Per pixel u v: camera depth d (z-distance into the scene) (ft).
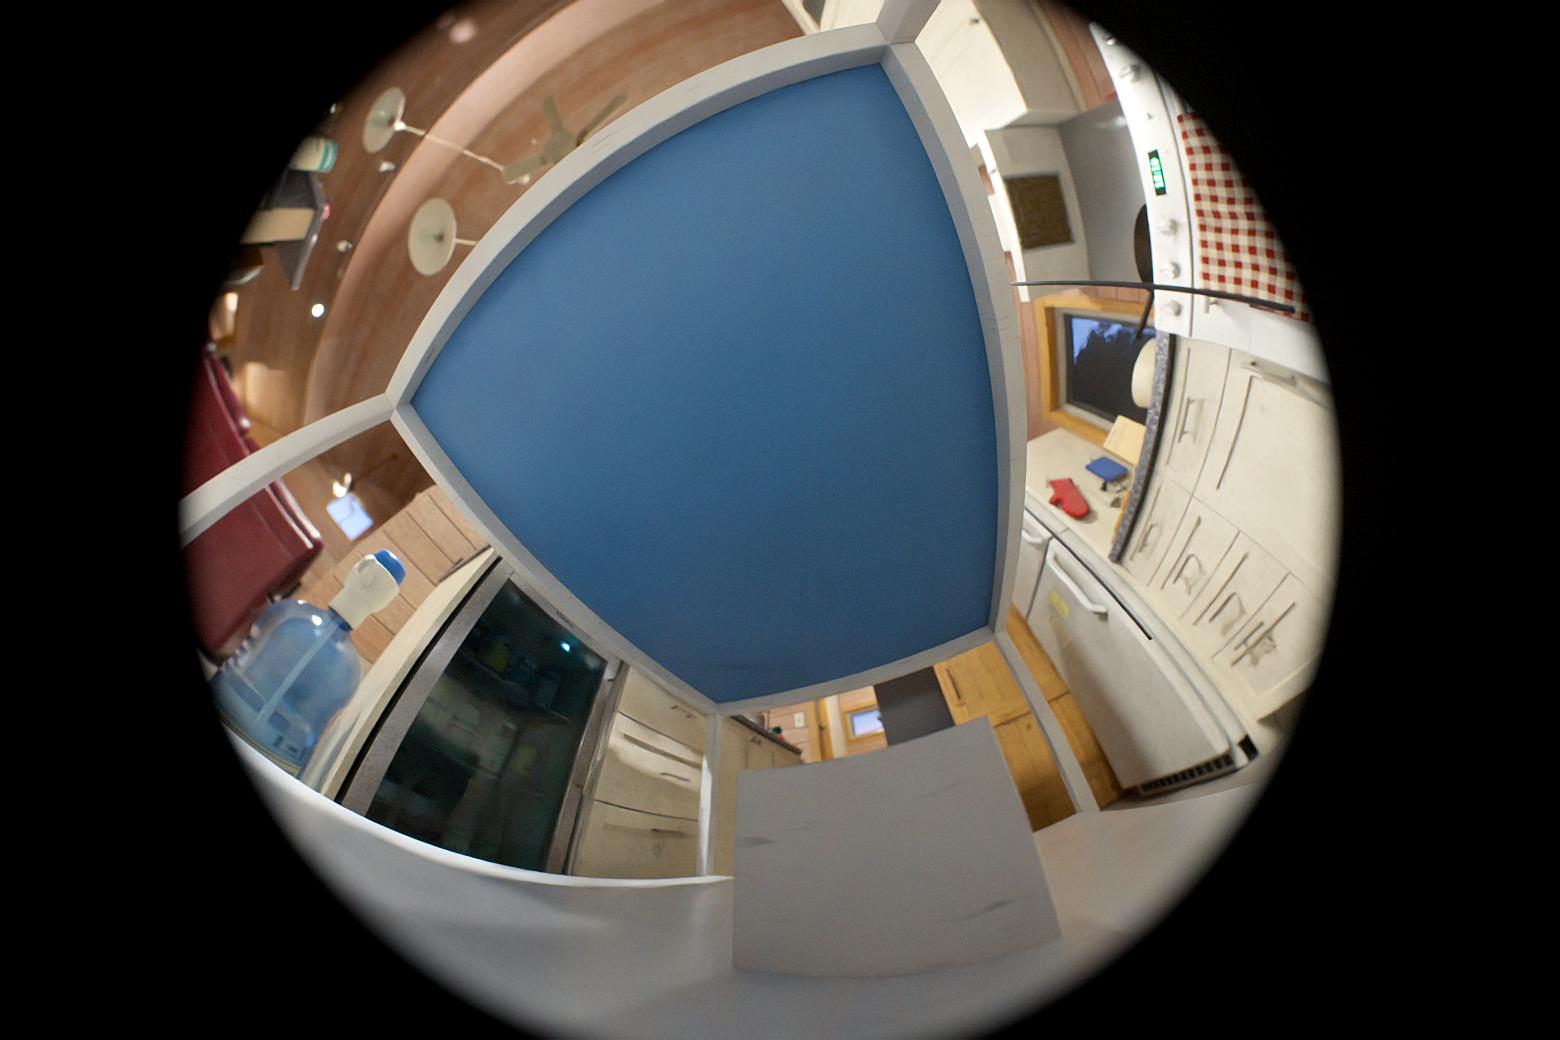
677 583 2.012
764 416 1.405
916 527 1.772
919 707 6.877
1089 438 4.021
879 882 0.437
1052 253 2.554
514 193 5.441
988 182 3.232
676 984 0.218
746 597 2.088
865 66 0.527
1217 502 1.065
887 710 7.236
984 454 1.499
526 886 0.555
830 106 0.656
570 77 3.194
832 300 1.122
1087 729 3.160
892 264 1.025
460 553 2.956
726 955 0.379
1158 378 1.364
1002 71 1.056
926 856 0.447
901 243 0.972
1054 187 2.012
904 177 0.811
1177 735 1.107
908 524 1.758
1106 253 2.107
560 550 1.862
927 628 2.399
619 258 1.000
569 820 1.445
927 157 0.745
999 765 0.541
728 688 2.925
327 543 8.343
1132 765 1.660
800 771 0.793
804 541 1.815
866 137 0.726
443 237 2.925
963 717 4.750
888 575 1.996
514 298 1.032
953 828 0.475
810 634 2.356
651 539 1.801
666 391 1.331
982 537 1.835
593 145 0.643
